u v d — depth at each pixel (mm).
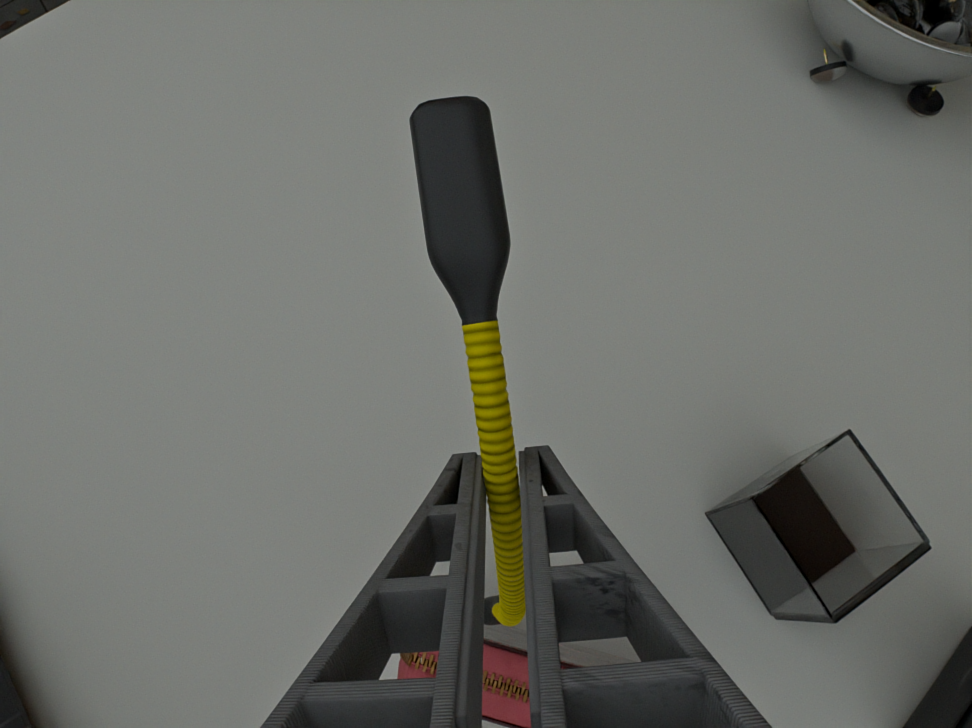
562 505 88
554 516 88
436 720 56
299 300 462
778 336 452
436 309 459
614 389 438
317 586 393
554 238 479
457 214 89
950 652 375
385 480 416
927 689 368
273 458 421
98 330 454
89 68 546
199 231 483
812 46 553
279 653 379
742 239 480
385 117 520
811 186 498
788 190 496
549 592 70
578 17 561
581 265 471
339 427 429
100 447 423
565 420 430
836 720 363
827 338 451
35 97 535
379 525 406
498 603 219
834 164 506
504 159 505
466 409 433
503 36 553
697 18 563
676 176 500
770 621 384
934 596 388
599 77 536
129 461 420
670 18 562
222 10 568
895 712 364
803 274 469
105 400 435
